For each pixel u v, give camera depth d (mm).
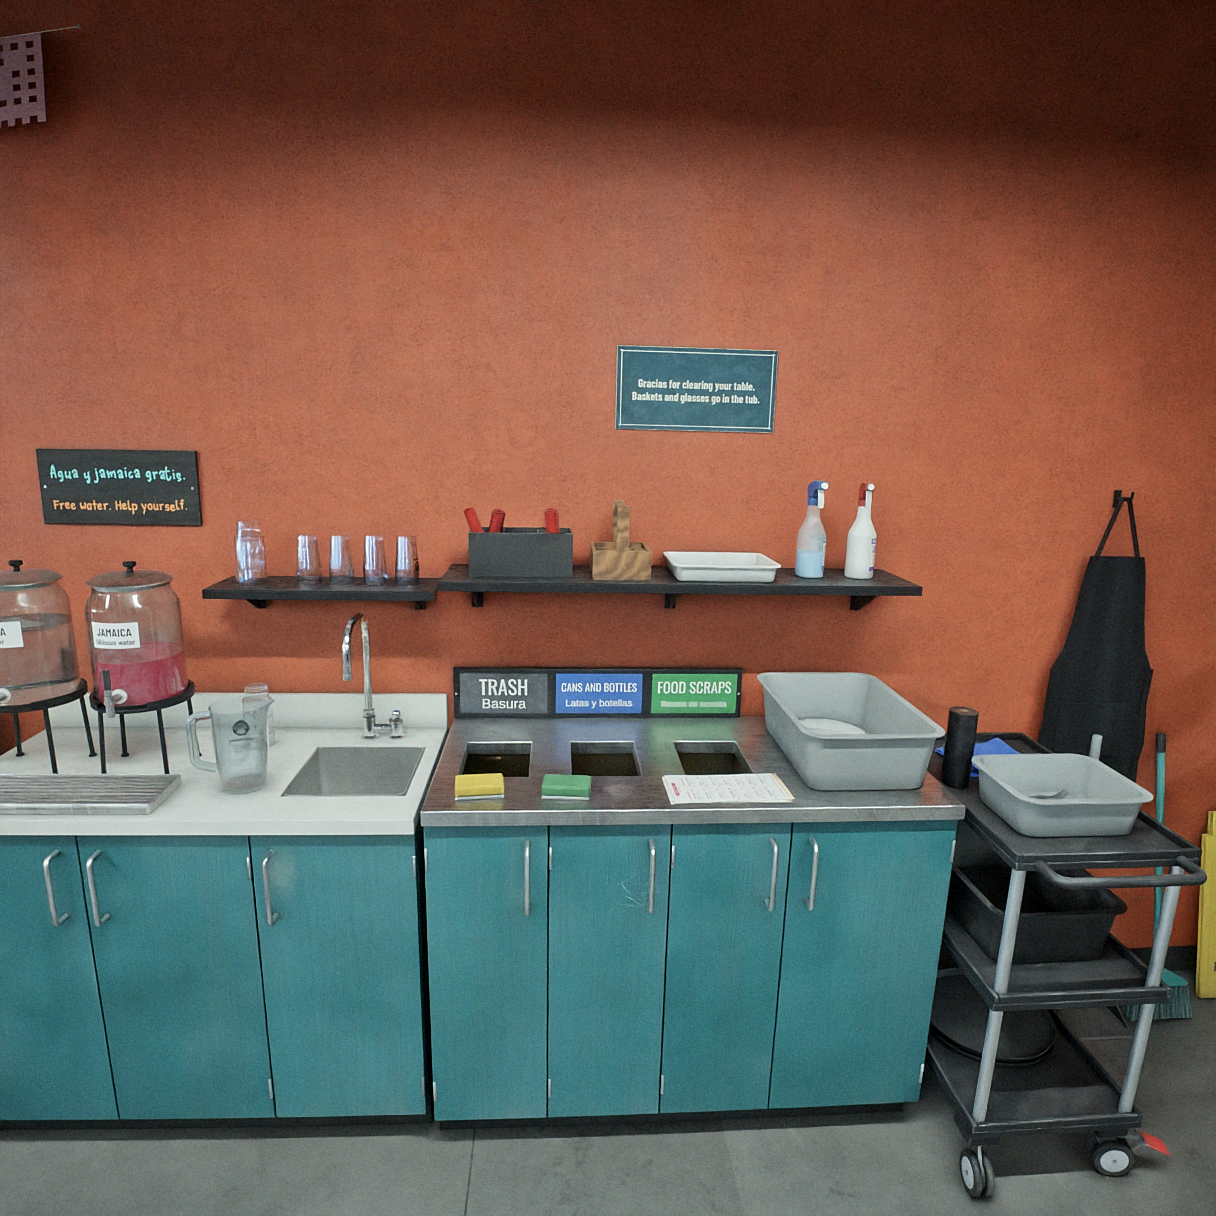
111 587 1792
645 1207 1814
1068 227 2121
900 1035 1953
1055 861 1656
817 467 2217
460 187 2001
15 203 1937
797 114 2016
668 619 2282
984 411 2214
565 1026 1881
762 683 2181
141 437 2078
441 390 2105
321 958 1822
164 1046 1845
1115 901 1868
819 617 2312
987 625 2353
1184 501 2311
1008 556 2311
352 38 1911
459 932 1808
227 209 1975
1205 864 2524
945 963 2399
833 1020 1929
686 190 2039
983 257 2124
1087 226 2124
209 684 2233
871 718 2221
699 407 2155
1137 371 2218
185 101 1916
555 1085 1916
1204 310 2194
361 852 1771
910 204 2082
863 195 2070
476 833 1758
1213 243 2155
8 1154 1882
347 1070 1892
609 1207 1812
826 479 2226
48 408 2047
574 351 2107
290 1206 1789
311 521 2156
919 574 2304
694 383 2140
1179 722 2467
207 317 2026
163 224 1972
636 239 2056
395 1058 1893
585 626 2270
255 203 1976
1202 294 2184
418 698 2259
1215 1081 2195
